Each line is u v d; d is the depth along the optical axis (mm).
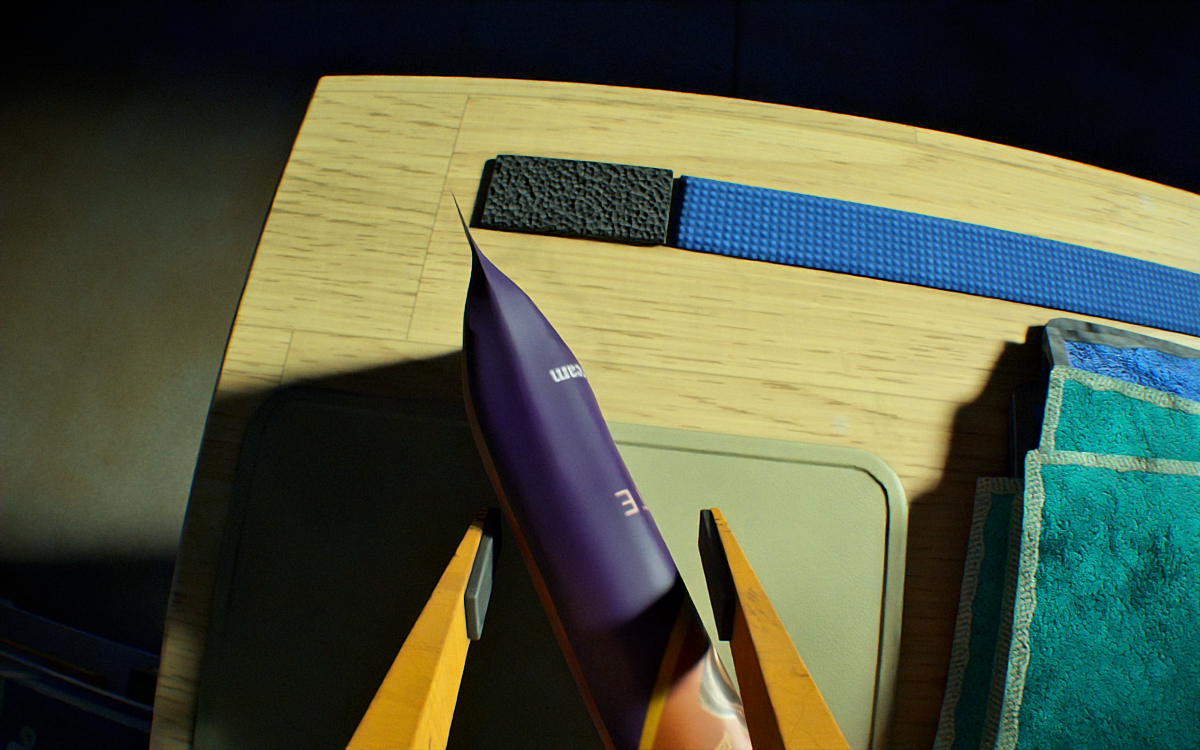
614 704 121
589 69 1245
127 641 938
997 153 243
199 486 206
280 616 193
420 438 209
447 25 1286
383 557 199
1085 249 229
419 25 1288
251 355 219
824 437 210
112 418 1048
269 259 229
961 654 180
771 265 227
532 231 231
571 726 185
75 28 1344
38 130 1248
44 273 1135
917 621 193
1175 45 1323
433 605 110
